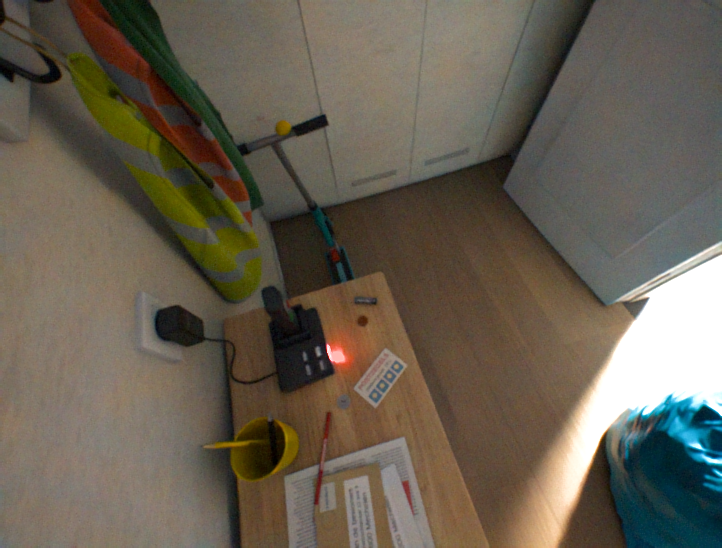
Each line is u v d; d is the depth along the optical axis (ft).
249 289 2.577
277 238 5.900
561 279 5.328
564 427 4.408
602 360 4.762
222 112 4.028
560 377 4.674
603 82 3.982
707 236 3.648
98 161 1.668
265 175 4.940
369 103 4.472
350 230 5.922
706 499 3.041
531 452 4.294
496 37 4.336
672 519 3.328
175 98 1.942
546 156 5.014
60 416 1.077
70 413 1.108
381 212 6.075
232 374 2.101
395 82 4.351
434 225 5.898
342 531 1.712
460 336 4.971
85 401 1.166
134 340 1.465
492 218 5.909
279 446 1.908
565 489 4.133
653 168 3.825
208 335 2.144
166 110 1.961
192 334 1.655
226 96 3.897
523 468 4.223
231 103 3.972
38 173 1.309
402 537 1.699
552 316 5.063
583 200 4.718
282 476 1.858
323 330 2.213
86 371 1.201
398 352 2.126
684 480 3.219
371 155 5.221
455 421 4.463
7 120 1.198
